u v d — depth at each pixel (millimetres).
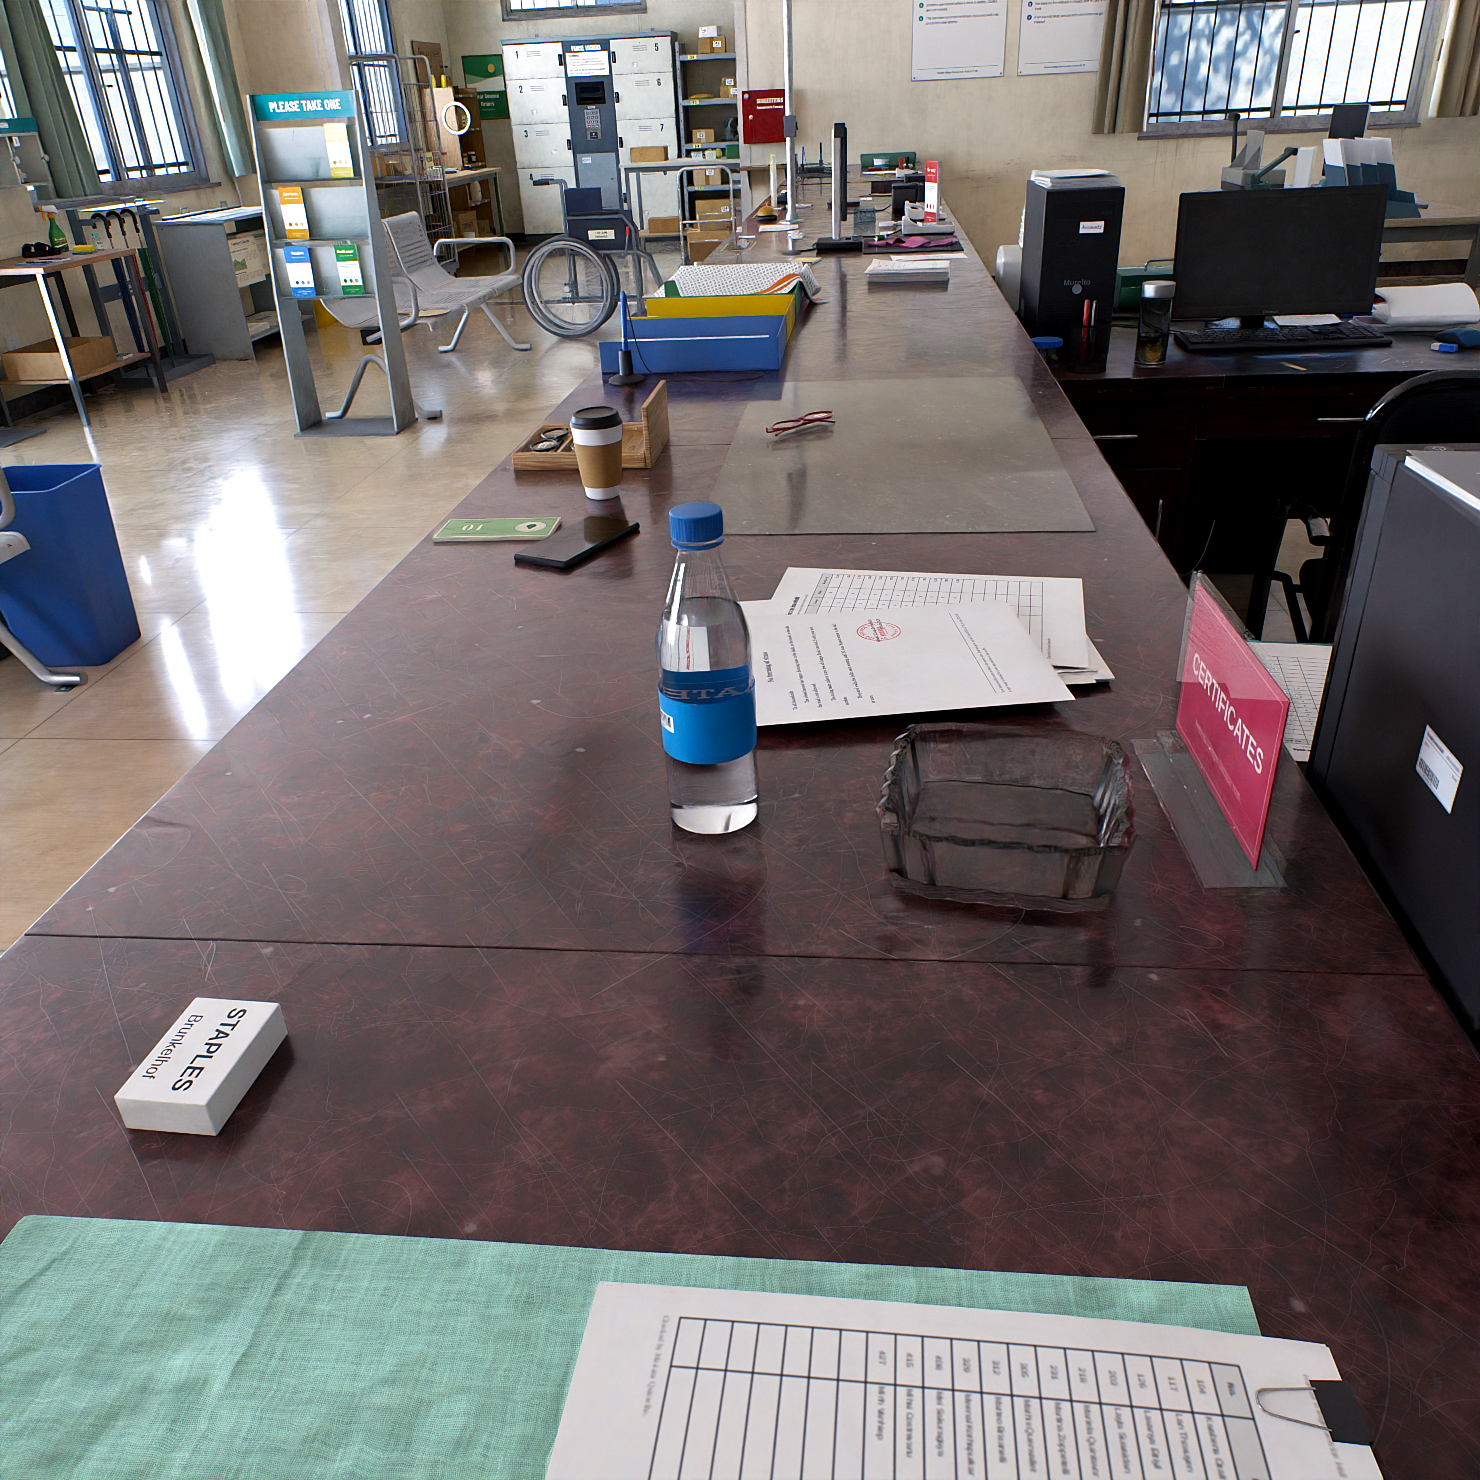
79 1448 457
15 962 727
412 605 1225
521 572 1298
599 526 1399
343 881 788
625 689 1027
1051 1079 604
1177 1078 601
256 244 7773
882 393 1982
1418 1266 502
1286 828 794
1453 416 1780
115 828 2516
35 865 2403
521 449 1684
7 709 3058
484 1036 650
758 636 1078
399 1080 623
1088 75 7877
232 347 7363
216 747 965
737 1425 445
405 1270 520
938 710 967
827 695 971
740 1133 581
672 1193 551
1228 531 3456
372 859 810
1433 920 678
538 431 1769
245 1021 636
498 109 12474
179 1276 523
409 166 11247
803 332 2529
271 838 839
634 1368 467
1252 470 3268
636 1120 592
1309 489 3277
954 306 2740
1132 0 7523
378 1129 594
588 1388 461
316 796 888
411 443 5340
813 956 699
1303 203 2691
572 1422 449
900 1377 459
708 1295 494
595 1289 507
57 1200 564
